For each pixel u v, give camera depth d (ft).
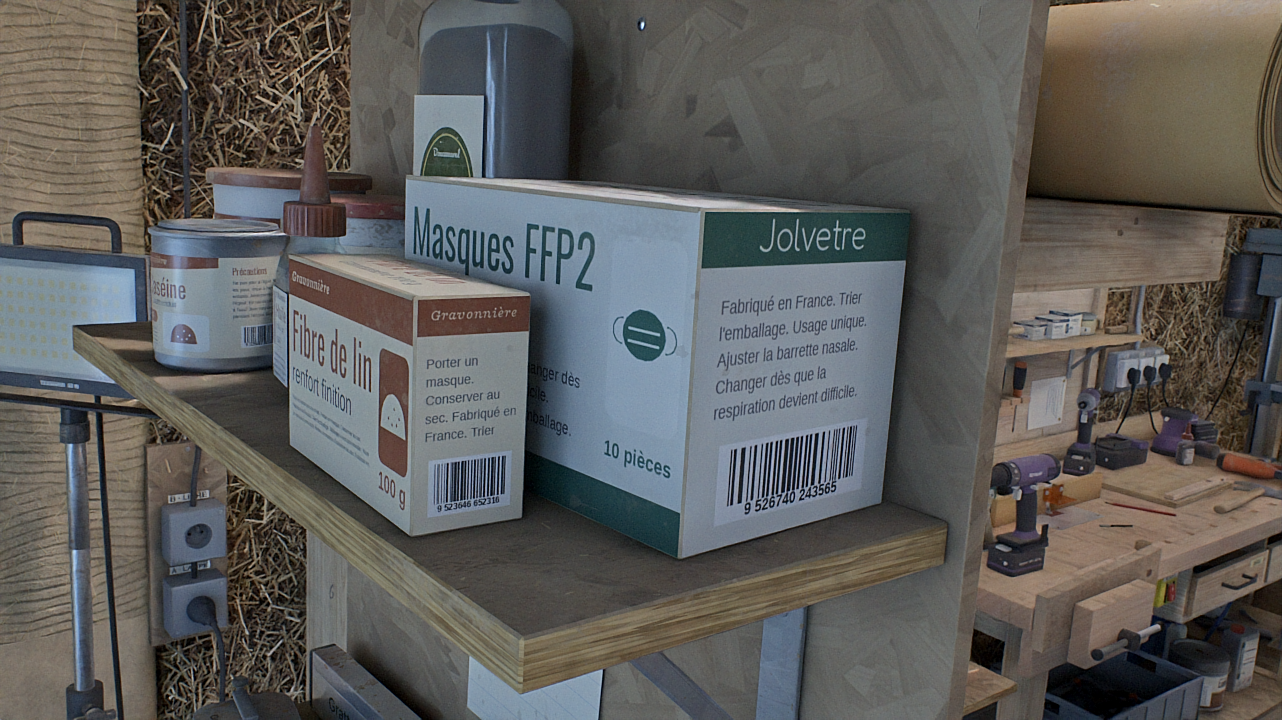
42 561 5.409
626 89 1.881
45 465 5.335
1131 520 9.380
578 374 1.339
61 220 4.538
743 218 1.198
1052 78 1.589
